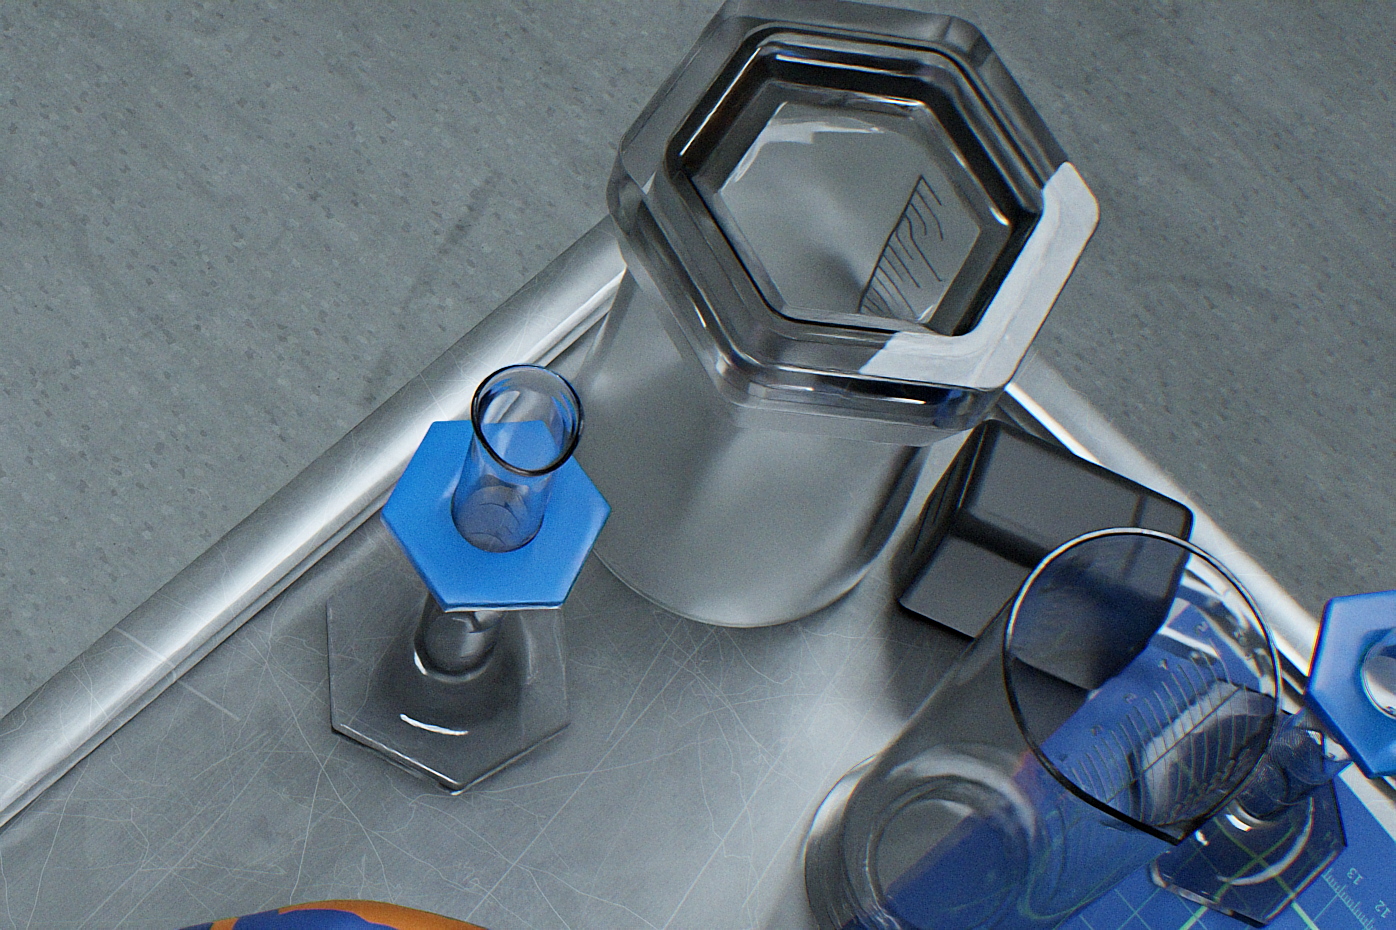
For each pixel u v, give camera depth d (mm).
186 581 468
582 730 459
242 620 467
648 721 460
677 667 465
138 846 450
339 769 457
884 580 473
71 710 456
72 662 461
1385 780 448
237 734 460
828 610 470
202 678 466
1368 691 375
